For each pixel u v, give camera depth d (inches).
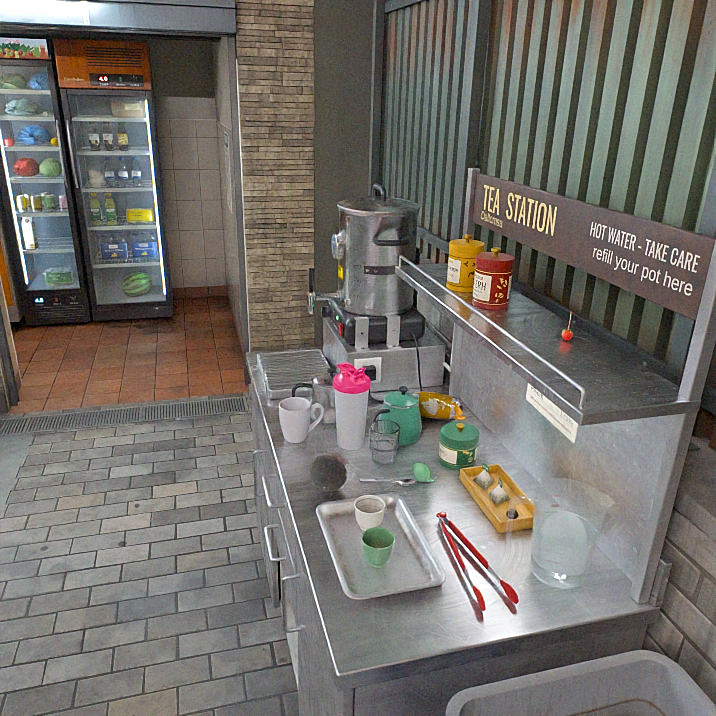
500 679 45.14
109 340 185.90
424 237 100.03
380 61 112.34
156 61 194.61
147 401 150.58
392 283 75.14
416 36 98.36
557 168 64.62
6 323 148.28
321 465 57.63
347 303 76.32
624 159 54.86
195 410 147.71
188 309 213.51
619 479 48.20
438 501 57.48
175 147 205.16
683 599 46.36
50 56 167.38
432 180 96.76
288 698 77.92
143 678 80.22
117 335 189.80
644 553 45.11
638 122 52.85
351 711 42.46
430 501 57.46
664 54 49.48
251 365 84.78
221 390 156.83
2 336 140.34
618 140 56.49
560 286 65.81
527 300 58.70
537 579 48.50
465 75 83.05
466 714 34.25
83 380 160.44
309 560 49.88
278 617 90.01
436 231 96.77
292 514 55.25
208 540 104.84
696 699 34.62
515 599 45.90
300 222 144.72
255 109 133.27
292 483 59.58
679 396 40.47
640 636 47.51
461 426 62.26
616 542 49.69
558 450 56.08
